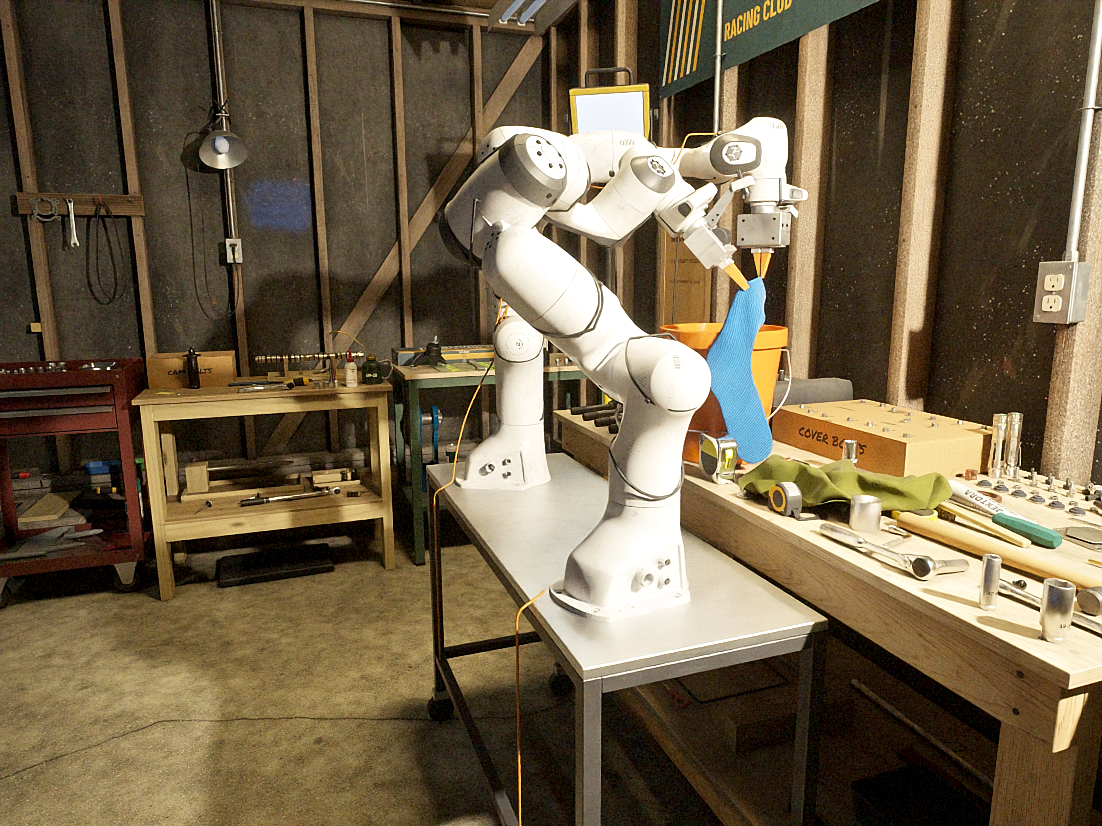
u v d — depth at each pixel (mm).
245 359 3619
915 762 1454
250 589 2824
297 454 3823
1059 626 776
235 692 2130
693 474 1443
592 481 1722
